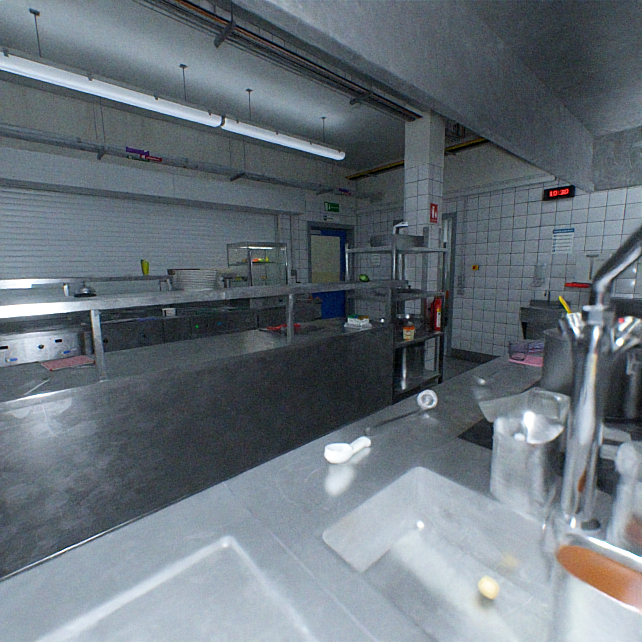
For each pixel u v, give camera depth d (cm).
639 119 243.3
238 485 72.2
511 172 424.9
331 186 529.7
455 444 87.1
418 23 114.6
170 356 195.8
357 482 72.5
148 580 50.6
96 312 143.3
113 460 159.1
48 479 143.4
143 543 57.3
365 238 613.9
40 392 141.0
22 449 136.7
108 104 352.8
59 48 262.8
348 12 94.3
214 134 435.8
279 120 398.2
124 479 163.2
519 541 63.2
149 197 384.7
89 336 306.3
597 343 54.3
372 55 96.6
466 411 106.6
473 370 147.6
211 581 51.7
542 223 406.5
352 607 45.9
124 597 48.5
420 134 355.0
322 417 247.3
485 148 444.4
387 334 288.1
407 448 85.6
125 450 162.1
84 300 134.7
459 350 504.0
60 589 49.3
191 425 182.4
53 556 147.3
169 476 177.5
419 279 376.0
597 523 58.9
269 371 212.2
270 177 456.0
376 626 43.5
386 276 588.6
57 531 147.5
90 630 44.9
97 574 51.6
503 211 437.0
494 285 455.9
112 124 363.2
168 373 171.1
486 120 145.0
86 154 351.2
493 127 149.9
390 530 73.6
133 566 52.9
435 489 75.7
